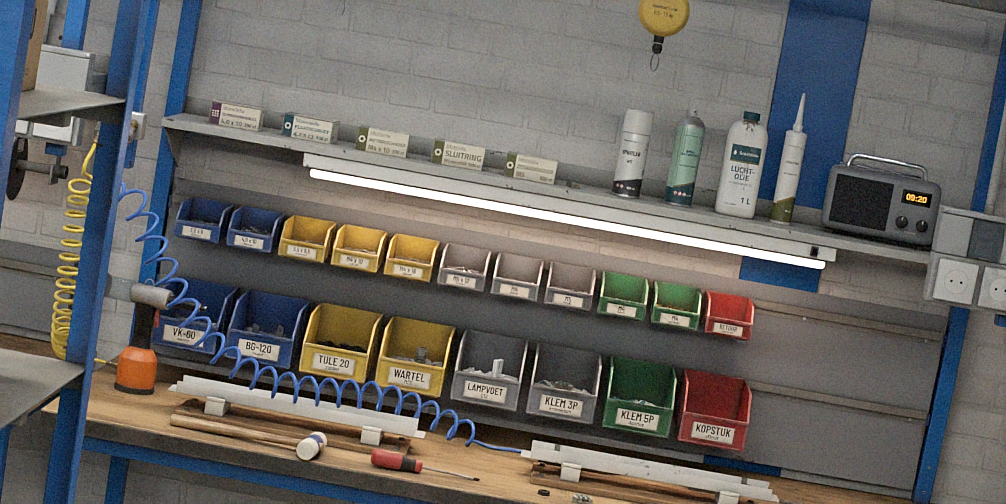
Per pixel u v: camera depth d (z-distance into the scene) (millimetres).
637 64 4688
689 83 4688
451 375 4704
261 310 4699
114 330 4812
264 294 4694
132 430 4082
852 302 4642
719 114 4692
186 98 4704
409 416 4682
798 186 4695
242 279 4705
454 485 4081
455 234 4670
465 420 4419
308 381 4722
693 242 4431
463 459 4333
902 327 4635
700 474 4307
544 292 4674
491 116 4717
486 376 4461
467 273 4511
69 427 2671
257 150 4754
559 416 4466
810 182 4693
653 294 4642
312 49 4720
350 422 4260
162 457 4129
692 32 4674
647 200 4528
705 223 4417
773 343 4661
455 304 4687
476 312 4687
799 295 4647
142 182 4772
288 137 4508
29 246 4722
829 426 4674
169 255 4708
